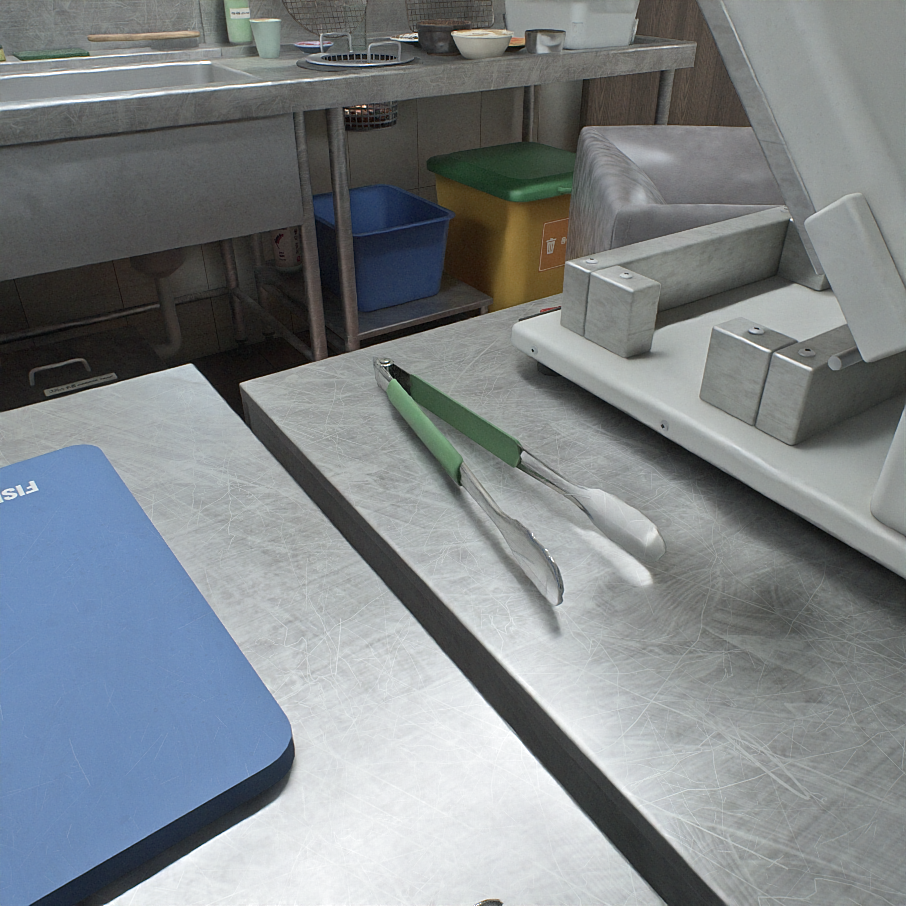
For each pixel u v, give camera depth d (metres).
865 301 0.337
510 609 0.361
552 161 2.291
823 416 0.425
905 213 0.329
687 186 1.815
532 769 0.292
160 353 1.995
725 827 0.273
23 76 1.737
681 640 0.346
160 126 1.453
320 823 0.274
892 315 0.329
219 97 1.487
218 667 0.317
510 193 2.087
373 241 1.946
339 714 0.313
